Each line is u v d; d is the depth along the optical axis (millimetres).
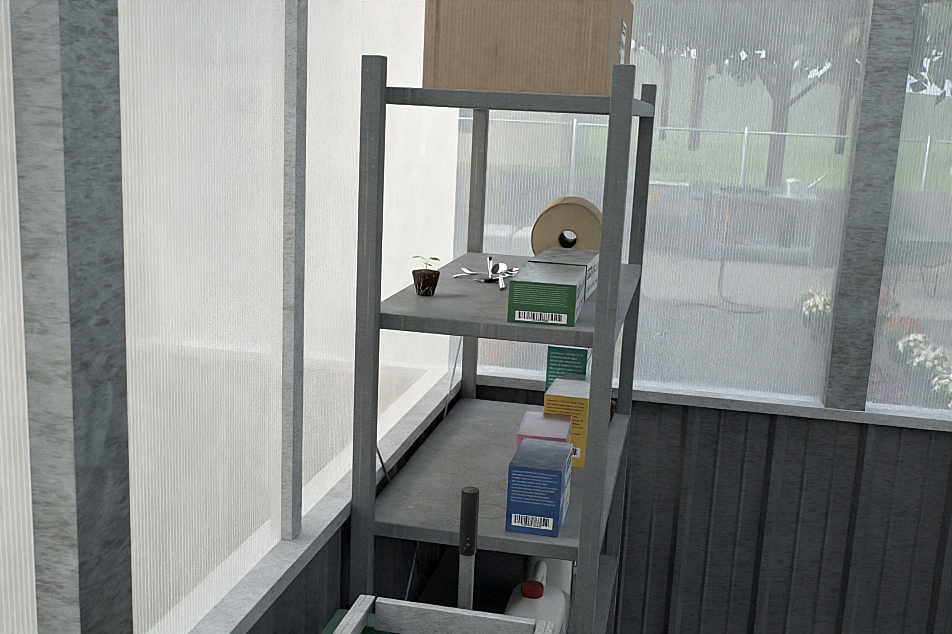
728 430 2754
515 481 1892
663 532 2846
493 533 1902
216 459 1442
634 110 1768
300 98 1579
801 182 2624
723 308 2726
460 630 1628
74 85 954
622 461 2733
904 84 2485
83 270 995
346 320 1953
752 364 2738
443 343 2783
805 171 2617
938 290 2605
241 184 1445
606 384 1755
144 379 1227
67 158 954
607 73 1847
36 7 926
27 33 933
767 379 2737
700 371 2771
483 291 2124
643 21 2630
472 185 2675
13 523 1002
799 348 2705
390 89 1772
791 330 2700
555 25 1834
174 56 1230
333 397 1917
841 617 2774
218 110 1356
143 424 1234
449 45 1879
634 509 2851
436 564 2723
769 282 2688
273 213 1565
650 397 2758
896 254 2610
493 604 2478
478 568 2669
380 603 1649
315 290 1774
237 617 1448
